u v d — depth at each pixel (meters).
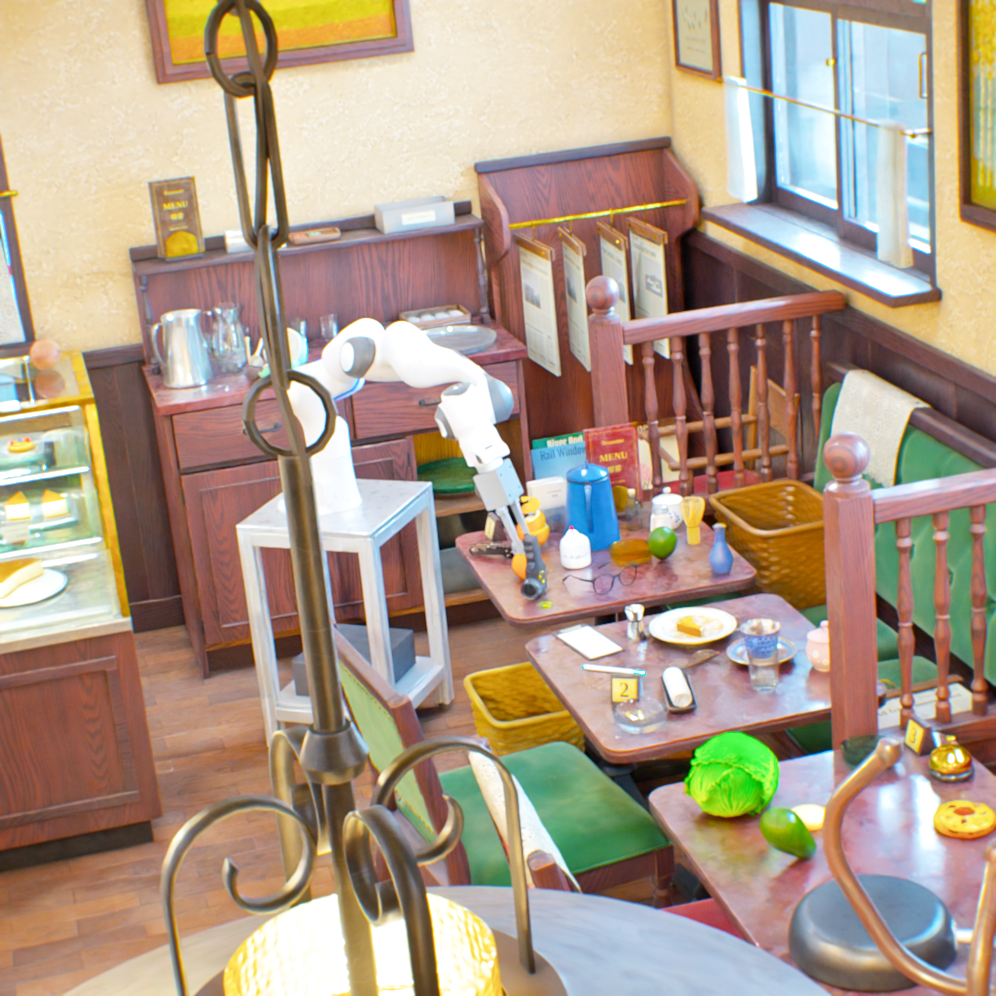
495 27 6.012
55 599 4.895
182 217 5.835
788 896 3.254
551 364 6.068
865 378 4.957
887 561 4.797
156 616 6.287
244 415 0.676
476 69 6.036
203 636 5.854
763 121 5.646
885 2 4.659
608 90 6.163
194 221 5.849
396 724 3.736
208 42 0.623
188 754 5.429
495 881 3.914
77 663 4.735
